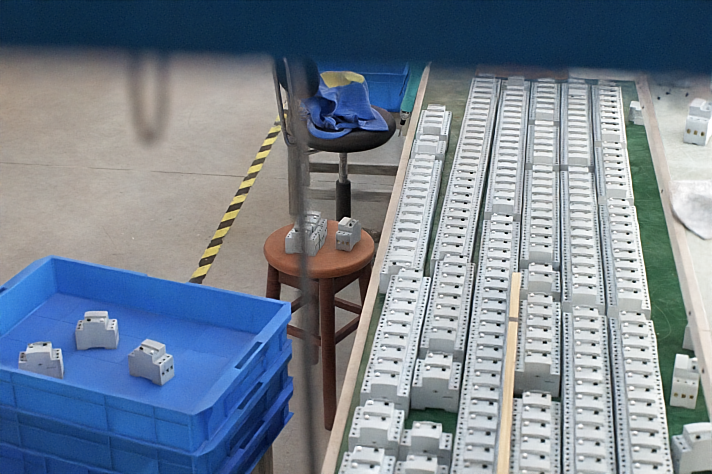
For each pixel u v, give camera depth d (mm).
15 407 2251
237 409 2255
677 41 184
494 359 2059
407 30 189
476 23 187
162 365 2303
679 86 188
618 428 1910
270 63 195
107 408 2159
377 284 2422
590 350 2078
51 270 2610
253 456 2398
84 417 2198
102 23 196
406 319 2171
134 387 2313
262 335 2317
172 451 2141
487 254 2401
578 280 2302
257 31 193
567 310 2279
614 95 3226
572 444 1872
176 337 2476
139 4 194
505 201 2619
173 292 2520
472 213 2613
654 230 2645
